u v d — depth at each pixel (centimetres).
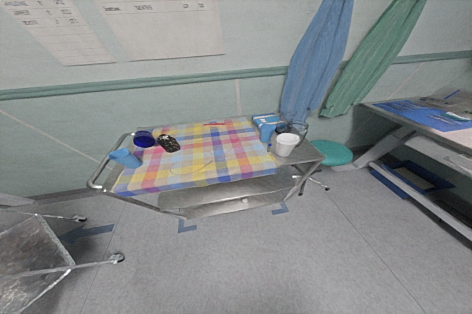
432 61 87.2
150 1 47.3
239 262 97.4
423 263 92.5
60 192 140.6
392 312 77.4
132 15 49.2
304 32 62.6
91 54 56.0
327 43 62.8
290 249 101.8
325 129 128.9
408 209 119.9
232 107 90.1
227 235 110.8
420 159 134.5
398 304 79.5
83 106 73.1
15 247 80.6
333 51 65.2
